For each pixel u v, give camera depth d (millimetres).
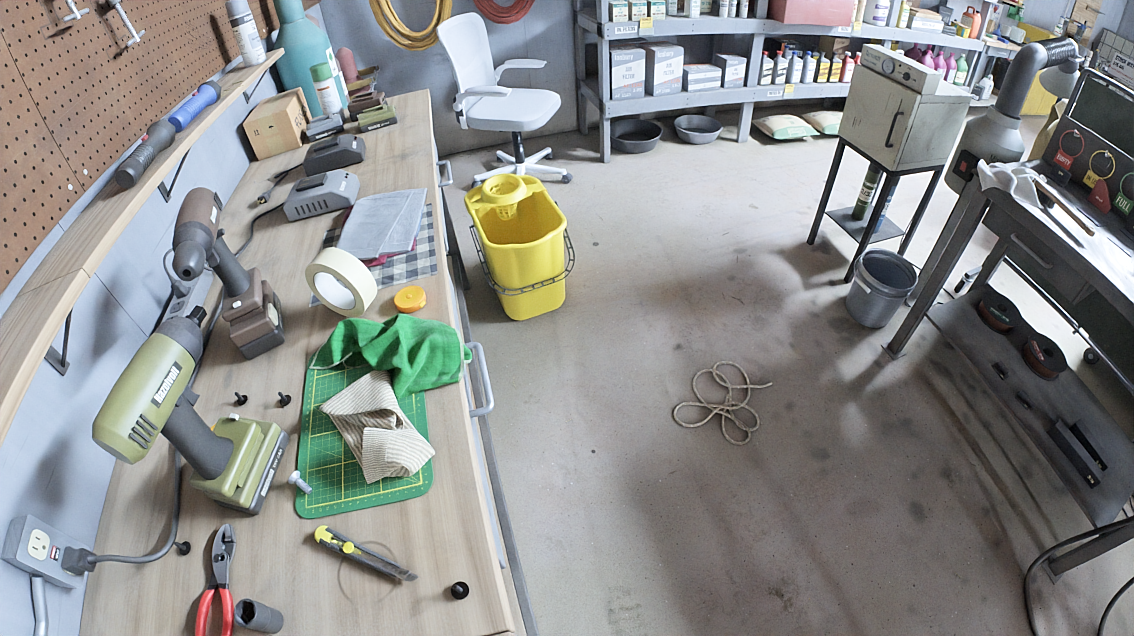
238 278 590
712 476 1384
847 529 1204
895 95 1392
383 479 483
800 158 2867
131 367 314
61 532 313
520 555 1237
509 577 1001
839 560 1139
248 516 442
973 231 1203
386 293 711
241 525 433
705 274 2064
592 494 1369
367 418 521
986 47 2970
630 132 3135
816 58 2873
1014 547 1034
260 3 1249
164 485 460
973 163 1290
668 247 2214
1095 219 915
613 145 2964
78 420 427
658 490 1365
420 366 575
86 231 437
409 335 626
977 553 1057
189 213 476
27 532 264
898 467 1323
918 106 1336
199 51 858
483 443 1272
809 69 2750
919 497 1234
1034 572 955
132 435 288
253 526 434
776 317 1854
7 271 324
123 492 445
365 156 1095
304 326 666
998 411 1409
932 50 3403
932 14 2641
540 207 1918
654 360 1733
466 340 1555
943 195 2549
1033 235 978
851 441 1418
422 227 837
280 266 784
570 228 2359
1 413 225
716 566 1179
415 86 2654
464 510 459
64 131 433
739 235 2264
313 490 470
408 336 623
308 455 503
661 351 1762
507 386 1679
